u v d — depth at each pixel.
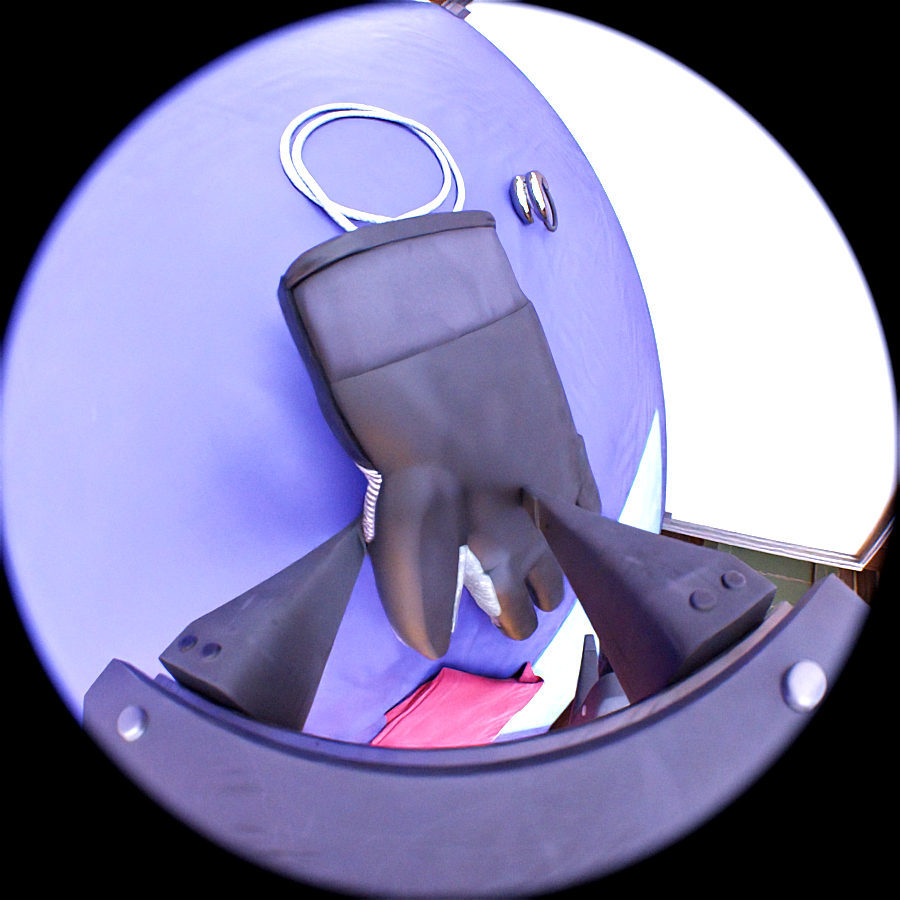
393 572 0.082
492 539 0.107
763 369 0.265
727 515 0.486
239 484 0.083
